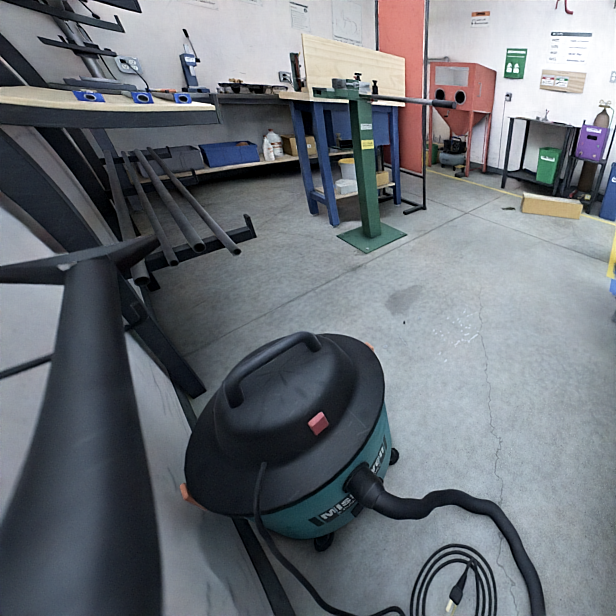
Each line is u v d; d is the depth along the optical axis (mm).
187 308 923
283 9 2278
